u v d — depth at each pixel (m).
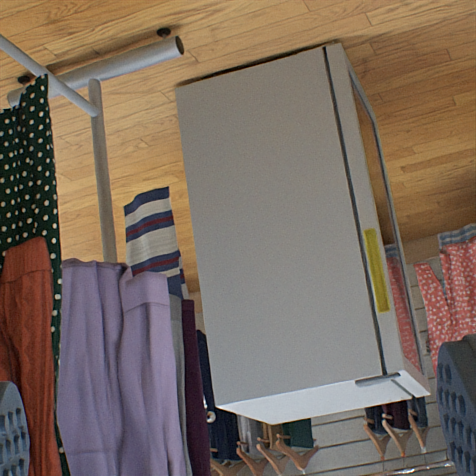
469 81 2.759
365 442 3.995
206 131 2.469
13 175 1.541
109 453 1.666
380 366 2.168
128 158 2.955
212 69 2.499
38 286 1.362
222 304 2.327
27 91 1.572
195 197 2.427
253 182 2.389
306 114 2.394
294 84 2.427
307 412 2.567
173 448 1.629
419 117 2.954
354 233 2.272
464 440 0.126
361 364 2.182
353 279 2.243
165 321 1.713
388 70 2.632
